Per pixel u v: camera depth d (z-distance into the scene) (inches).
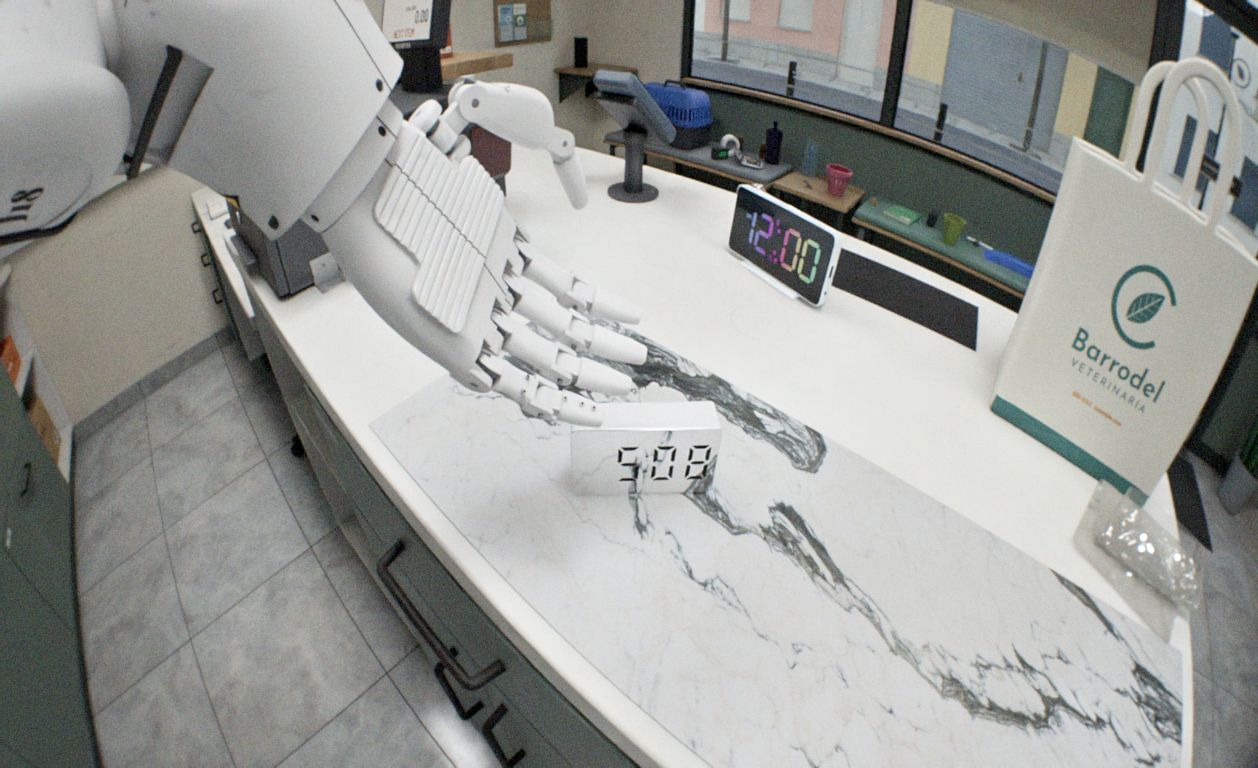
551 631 11.95
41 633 26.00
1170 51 43.48
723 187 130.36
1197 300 9.74
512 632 12.44
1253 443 44.44
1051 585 11.80
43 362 51.81
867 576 12.88
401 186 6.92
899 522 14.22
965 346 21.80
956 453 16.47
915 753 9.05
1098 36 52.85
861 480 15.56
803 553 13.57
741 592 12.72
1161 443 12.14
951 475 15.68
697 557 13.57
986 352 21.55
